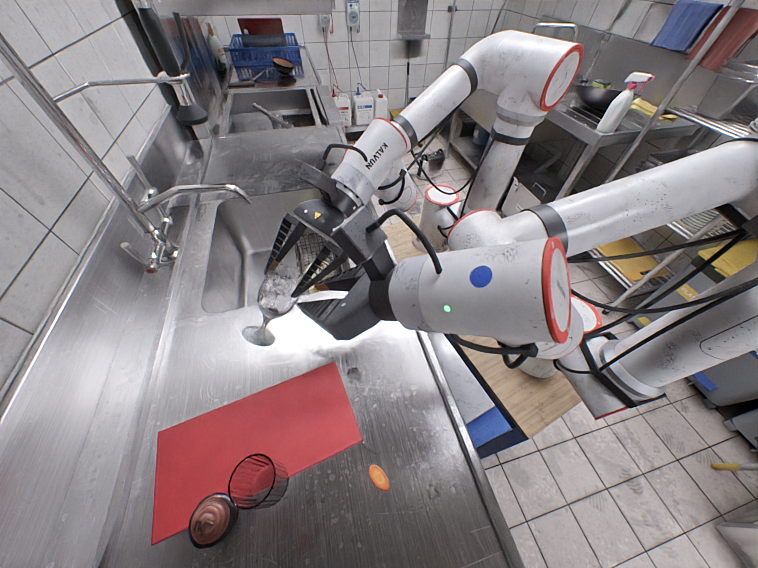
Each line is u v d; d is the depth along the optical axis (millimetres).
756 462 1266
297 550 427
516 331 202
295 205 1088
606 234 338
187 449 504
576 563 1044
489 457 1255
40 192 547
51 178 577
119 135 823
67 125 533
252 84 1767
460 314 223
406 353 636
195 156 1186
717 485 1208
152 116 1029
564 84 587
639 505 1158
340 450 508
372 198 2508
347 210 486
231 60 2063
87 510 451
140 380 584
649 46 1609
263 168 1136
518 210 2141
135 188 806
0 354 433
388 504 464
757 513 1108
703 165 337
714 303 373
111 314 631
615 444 1299
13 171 505
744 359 1244
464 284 217
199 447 506
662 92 1645
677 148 1646
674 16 1484
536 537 1088
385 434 530
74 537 430
